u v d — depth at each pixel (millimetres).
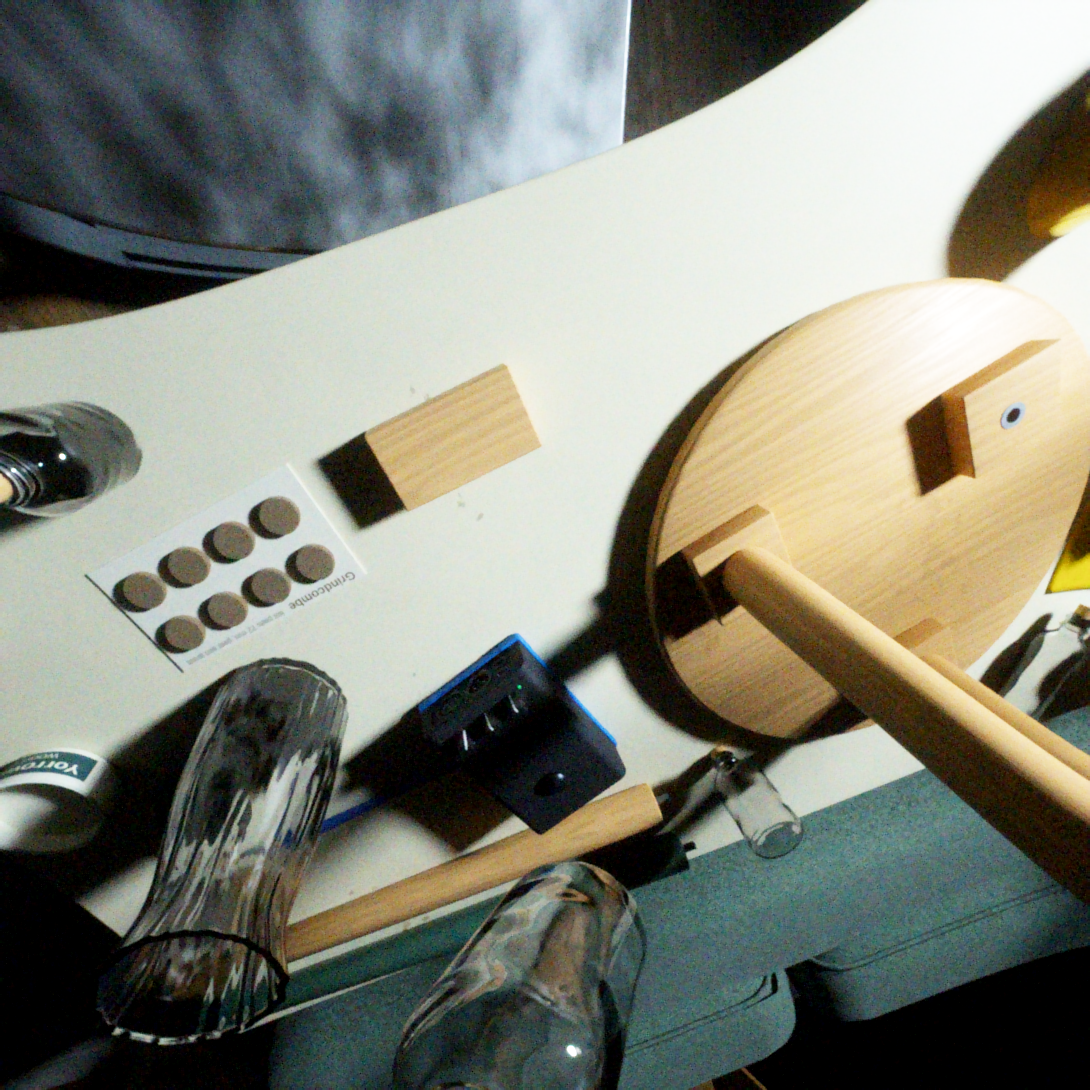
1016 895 658
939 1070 1732
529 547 398
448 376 340
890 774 581
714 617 415
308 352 321
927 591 456
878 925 660
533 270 324
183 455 332
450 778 476
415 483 345
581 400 361
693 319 352
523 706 388
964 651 494
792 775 554
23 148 310
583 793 453
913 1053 1702
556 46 321
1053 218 360
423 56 313
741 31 899
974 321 364
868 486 403
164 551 352
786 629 322
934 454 402
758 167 323
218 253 765
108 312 891
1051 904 645
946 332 364
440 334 330
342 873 500
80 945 1433
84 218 320
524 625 425
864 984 640
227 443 333
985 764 214
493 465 349
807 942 646
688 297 346
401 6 307
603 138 339
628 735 492
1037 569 468
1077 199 348
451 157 330
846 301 349
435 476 345
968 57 328
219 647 386
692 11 879
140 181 315
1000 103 339
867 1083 1688
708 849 579
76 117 307
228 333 310
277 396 328
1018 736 218
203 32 302
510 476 374
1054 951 664
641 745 500
